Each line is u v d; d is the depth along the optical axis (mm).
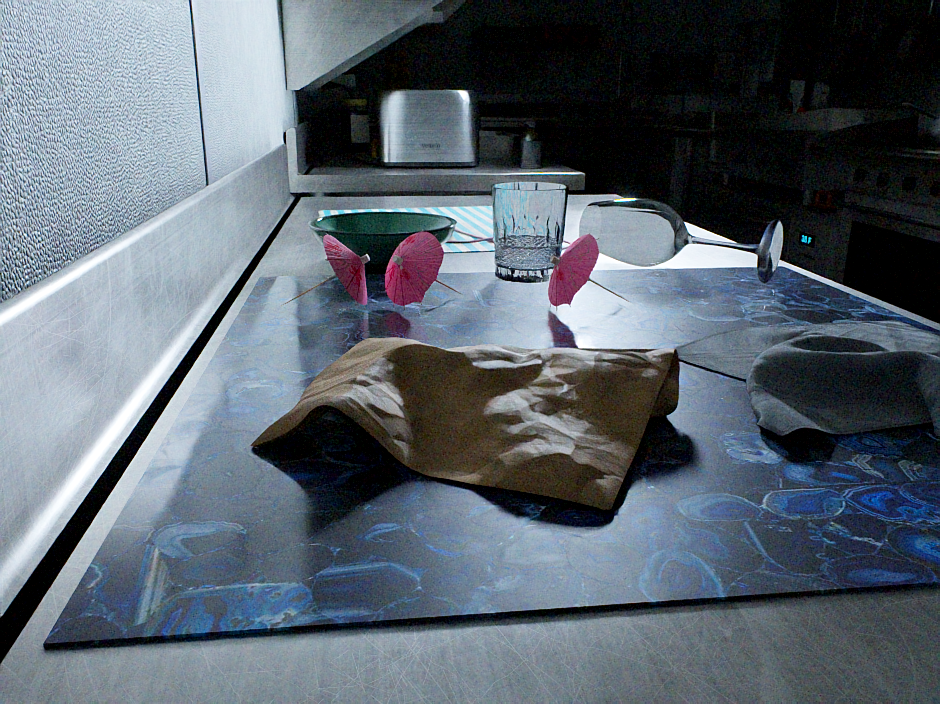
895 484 420
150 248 581
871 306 778
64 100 510
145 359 560
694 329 698
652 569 344
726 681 281
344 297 803
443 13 2481
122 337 510
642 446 464
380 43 2411
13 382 355
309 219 1316
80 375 436
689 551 357
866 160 2865
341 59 1892
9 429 350
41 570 344
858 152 2870
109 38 603
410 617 311
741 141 3818
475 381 493
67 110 514
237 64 1197
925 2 3628
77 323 434
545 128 7392
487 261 990
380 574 339
